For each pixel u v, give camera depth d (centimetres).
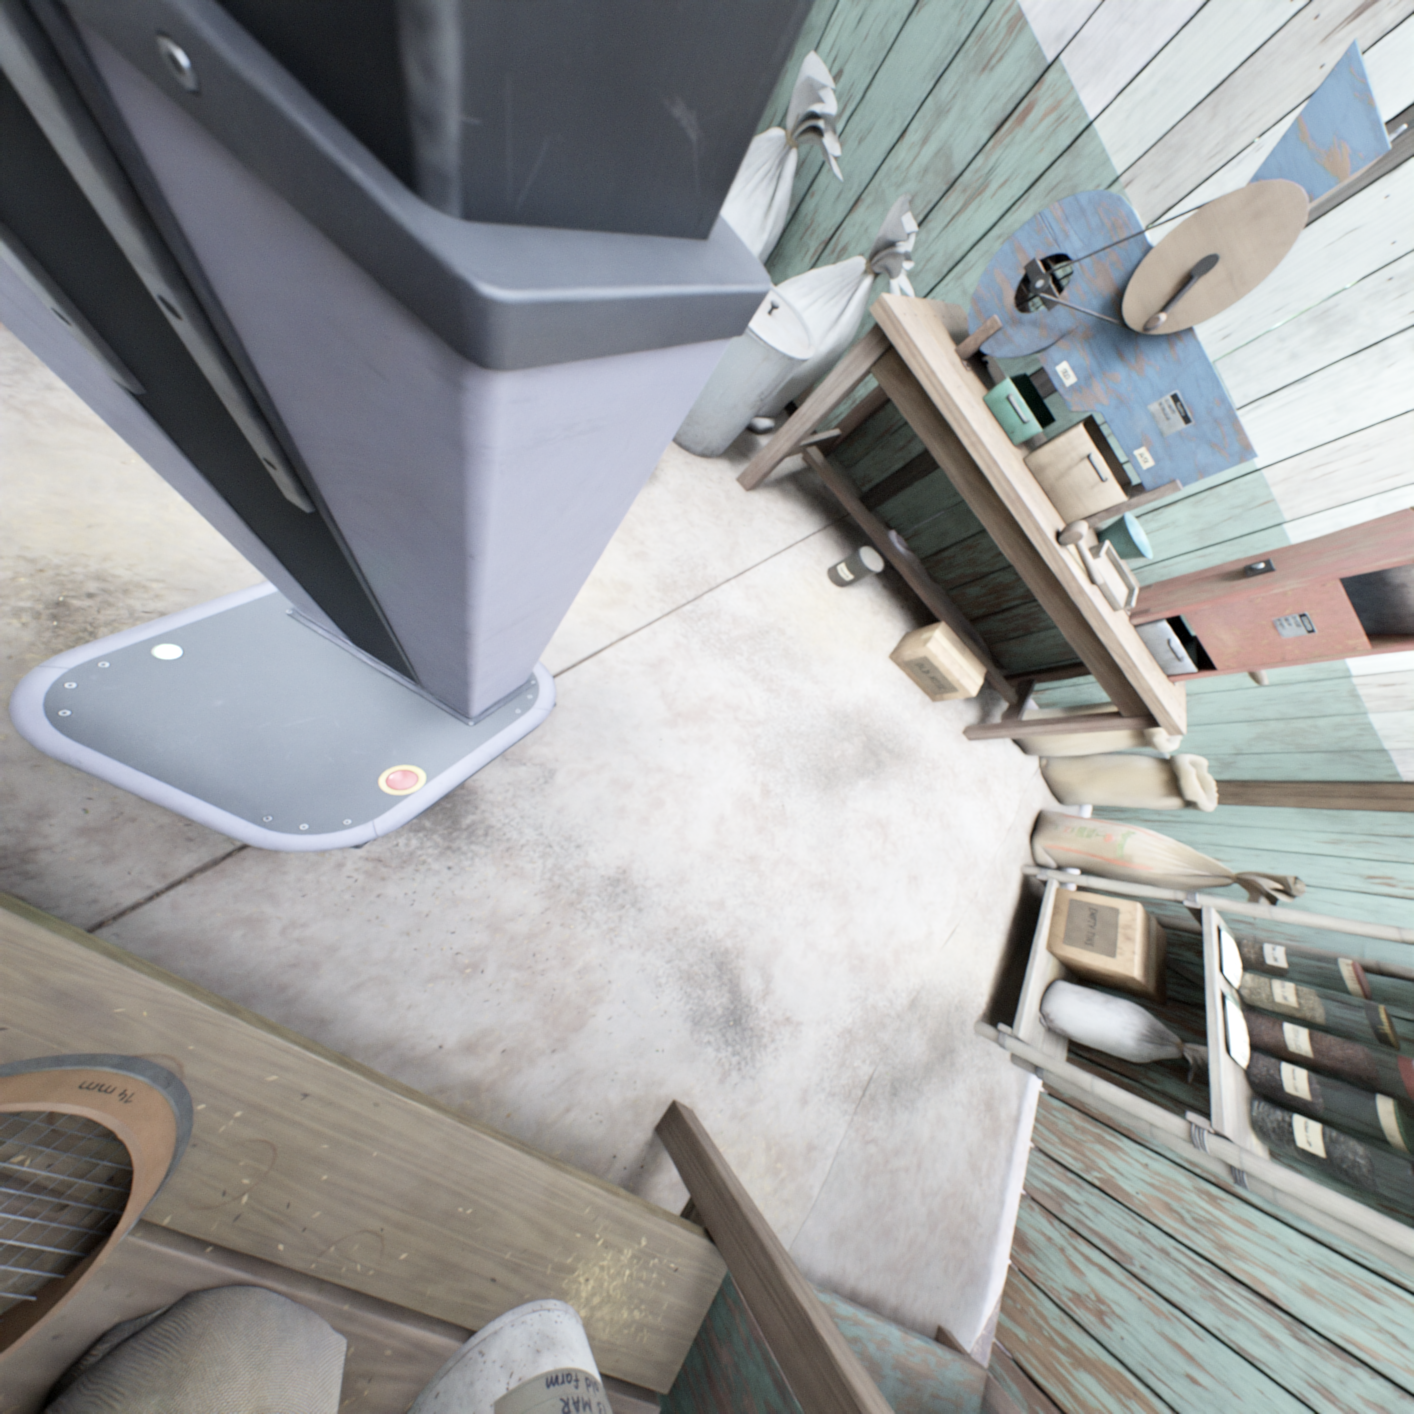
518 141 6.0
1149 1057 108.0
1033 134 90.4
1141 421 91.1
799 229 120.7
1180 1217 95.3
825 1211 87.6
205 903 55.4
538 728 83.2
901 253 95.9
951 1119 111.9
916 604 175.5
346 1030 58.9
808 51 97.7
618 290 8.0
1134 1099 96.4
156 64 5.8
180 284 9.5
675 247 9.3
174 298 9.7
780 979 96.4
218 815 41.8
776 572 133.8
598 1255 51.0
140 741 40.4
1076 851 157.6
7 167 9.2
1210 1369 79.9
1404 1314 75.2
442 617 22.3
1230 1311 83.5
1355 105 58.3
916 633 156.2
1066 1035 119.9
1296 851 142.7
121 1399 29.9
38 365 60.4
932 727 157.2
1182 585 117.0
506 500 12.3
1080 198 75.0
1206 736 167.1
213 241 8.2
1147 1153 105.4
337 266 7.3
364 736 49.4
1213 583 109.5
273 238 7.5
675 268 9.1
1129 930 127.4
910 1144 103.0
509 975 70.3
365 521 16.3
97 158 7.5
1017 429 99.9
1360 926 100.7
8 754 50.5
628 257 8.3
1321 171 62.7
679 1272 54.8
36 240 11.0
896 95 95.8
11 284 13.9
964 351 97.0
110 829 52.9
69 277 11.8
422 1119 46.3
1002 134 92.4
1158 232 91.2
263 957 56.7
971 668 152.7
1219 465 89.9
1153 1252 93.4
